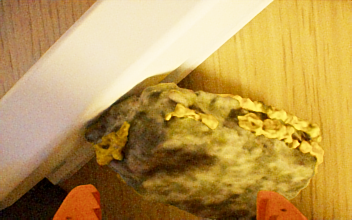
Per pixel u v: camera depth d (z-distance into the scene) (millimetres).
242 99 255
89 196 216
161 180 243
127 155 240
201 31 238
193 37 238
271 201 216
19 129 253
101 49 233
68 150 267
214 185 250
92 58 235
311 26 270
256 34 278
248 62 282
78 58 237
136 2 225
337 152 278
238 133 243
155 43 226
